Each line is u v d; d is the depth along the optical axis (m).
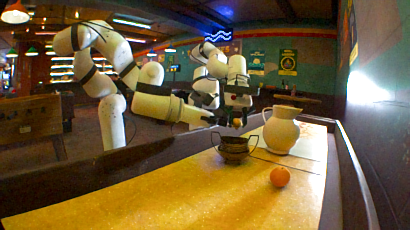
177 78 5.364
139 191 0.296
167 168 0.413
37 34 2.162
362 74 0.661
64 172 0.241
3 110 0.398
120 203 0.244
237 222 0.250
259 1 2.603
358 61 0.759
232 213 0.274
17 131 0.542
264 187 0.365
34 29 1.655
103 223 0.183
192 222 0.240
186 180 0.370
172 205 0.276
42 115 0.768
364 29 0.557
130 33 4.369
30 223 0.089
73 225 0.148
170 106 0.433
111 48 0.359
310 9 2.495
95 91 0.437
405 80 0.216
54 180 0.214
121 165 0.386
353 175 0.357
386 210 0.197
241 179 0.398
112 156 0.360
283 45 3.338
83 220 0.169
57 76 4.710
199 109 0.477
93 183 0.311
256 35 3.650
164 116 0.436
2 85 3.048
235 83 0.564
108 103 0.457
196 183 0.363
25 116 0.613
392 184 0.212
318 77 3.032
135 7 2.336
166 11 2.946
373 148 0.394
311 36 2.952
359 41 0.699
